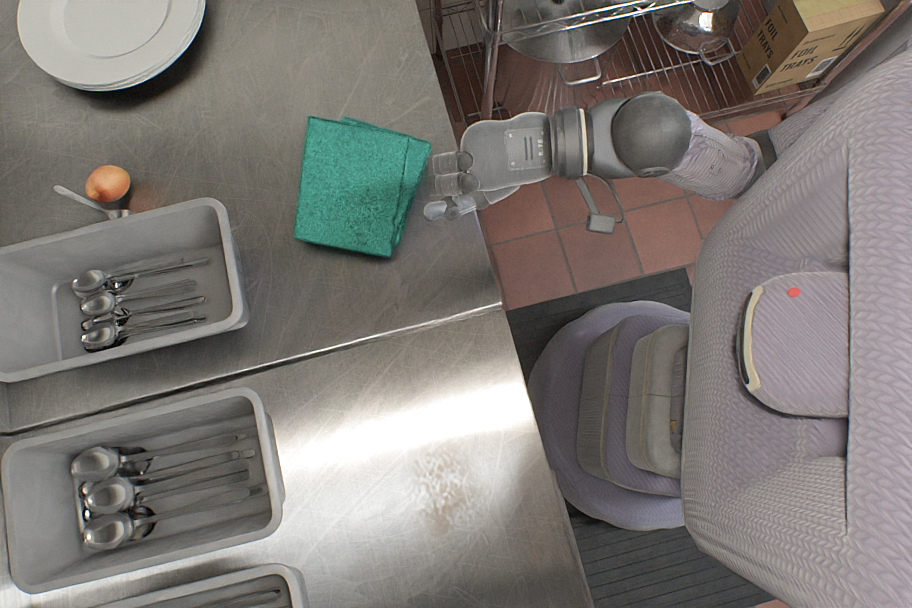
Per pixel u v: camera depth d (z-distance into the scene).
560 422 1.361
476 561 0.660
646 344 1.051
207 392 0.702
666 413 0.974
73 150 0.770
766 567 0.446
